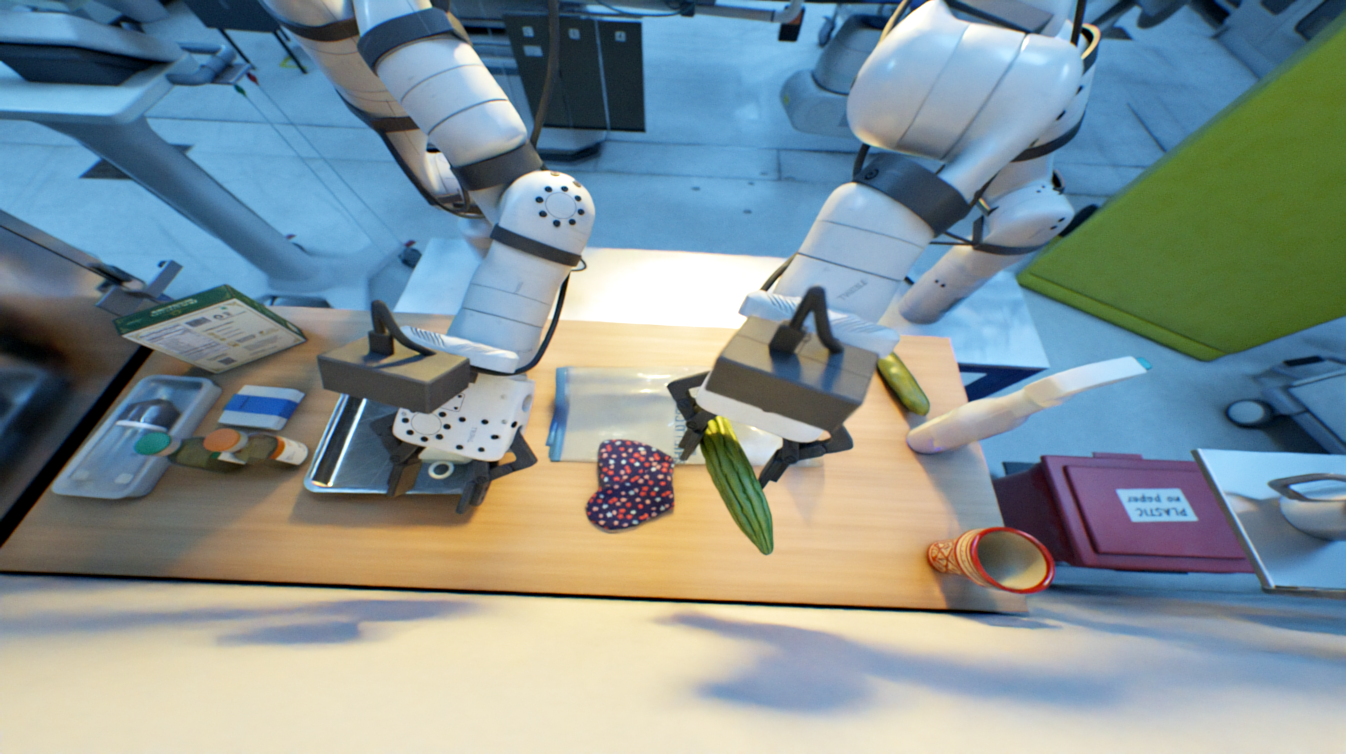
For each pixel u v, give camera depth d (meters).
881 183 0.248
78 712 0.152
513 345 0.377
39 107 0.868
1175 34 3.231
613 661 0.249
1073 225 1.982
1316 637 0.465
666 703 0.185
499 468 0.408
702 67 2.807
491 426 0.389
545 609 0.435
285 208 2.073
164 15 0.835
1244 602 0.969
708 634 0.341
